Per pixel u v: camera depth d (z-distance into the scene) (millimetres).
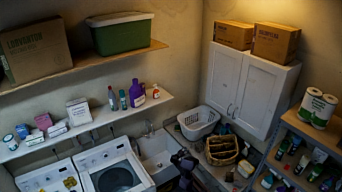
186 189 1379
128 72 1911
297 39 1185
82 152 1900
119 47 1379
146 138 2398
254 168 1741
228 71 1643
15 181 1500
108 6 1498
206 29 2122
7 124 1395
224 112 1848
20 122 1466
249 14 1564
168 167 2017
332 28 994
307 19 1131
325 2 971
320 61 1147
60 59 1144
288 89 1308
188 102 2645
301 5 1130
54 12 1274
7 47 904
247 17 1594
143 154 2405
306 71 1272
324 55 1106
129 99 1977
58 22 1036
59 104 1631
